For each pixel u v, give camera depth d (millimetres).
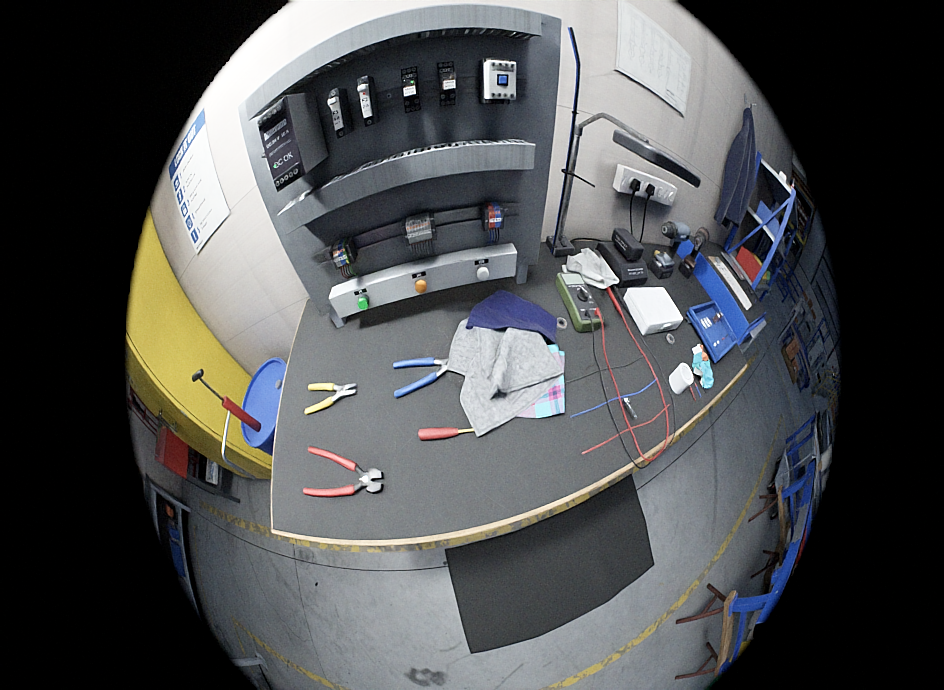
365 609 740
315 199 265
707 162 450
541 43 176
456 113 278
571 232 757
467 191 403
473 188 401
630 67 252
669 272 668
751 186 321
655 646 451
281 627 443
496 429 434
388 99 224
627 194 641
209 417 432
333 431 424
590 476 379
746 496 770
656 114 365
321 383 470
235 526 739
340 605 718
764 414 1088
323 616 640
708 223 741
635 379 479
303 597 669
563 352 517
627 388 468
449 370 495
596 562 880
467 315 579
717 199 601
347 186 275
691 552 754
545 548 959
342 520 333
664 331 556
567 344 531
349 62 140
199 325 399
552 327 550
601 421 433
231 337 586
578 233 764
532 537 994
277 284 563
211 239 278
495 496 372
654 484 1062
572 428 430
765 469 785
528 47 184
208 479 659
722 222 669
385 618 732
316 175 272
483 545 984
